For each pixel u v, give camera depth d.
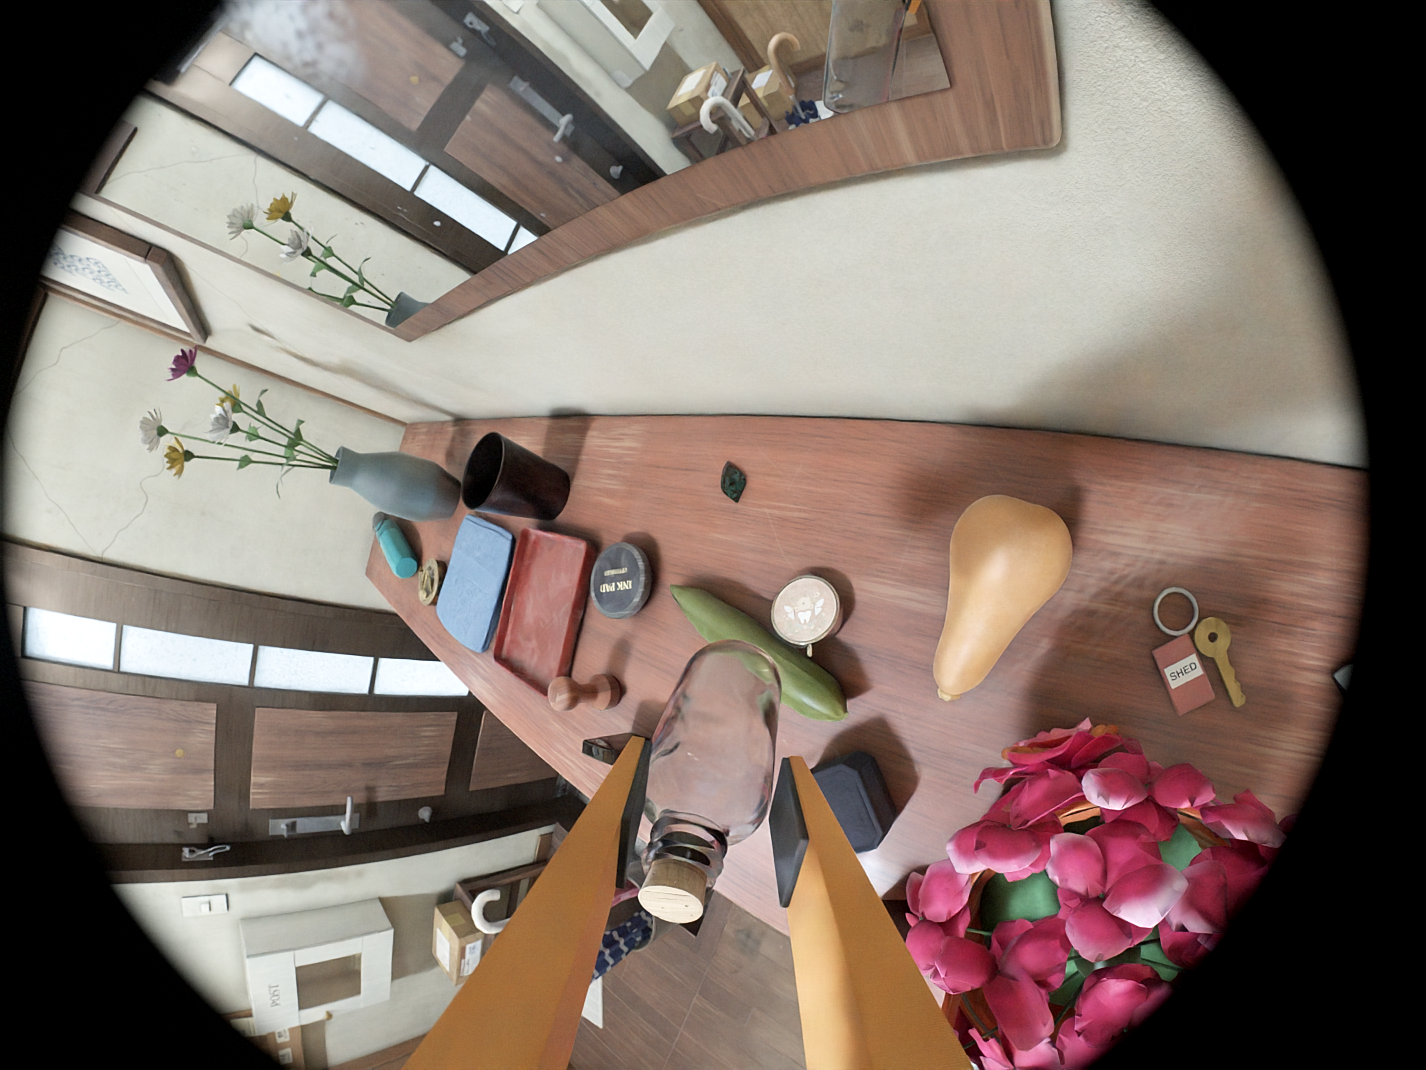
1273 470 0.152
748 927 1.038
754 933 1.022
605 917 0.072
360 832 1.072
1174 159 0.071
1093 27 0.054
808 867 0.075
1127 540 0.203
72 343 0.450
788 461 0.360
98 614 0.573
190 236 0.202
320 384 0.792
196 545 0.699
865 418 0.336
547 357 0.385
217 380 0.696
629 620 0.420
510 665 0.504
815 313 0.221
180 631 0.722
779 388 0.329
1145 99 0.062
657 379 0.376
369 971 0.861
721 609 0.332
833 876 0.066
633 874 1.074
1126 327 0.141
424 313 0.293
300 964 0.712
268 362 0.683
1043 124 0.073
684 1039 1.005
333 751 1.021
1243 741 0.136
